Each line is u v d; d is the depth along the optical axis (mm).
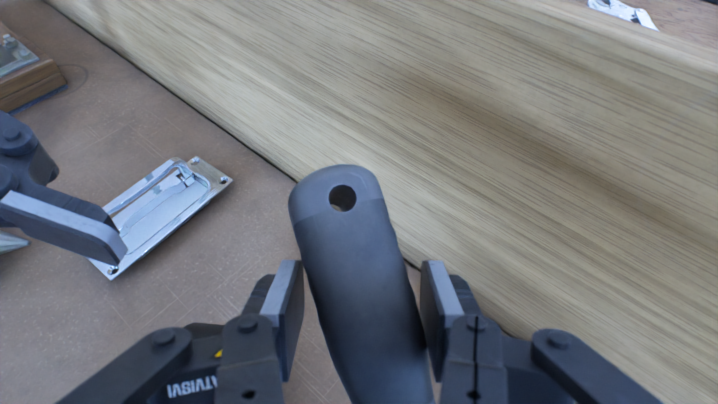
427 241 373
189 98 554
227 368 86
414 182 332
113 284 405
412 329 132
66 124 542
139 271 413
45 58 554
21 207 144
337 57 301
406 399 128
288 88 372
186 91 546
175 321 382
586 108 201
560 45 191
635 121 190
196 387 101
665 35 174
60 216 145
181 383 100
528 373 101
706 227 198
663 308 244
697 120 173
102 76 602
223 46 405
